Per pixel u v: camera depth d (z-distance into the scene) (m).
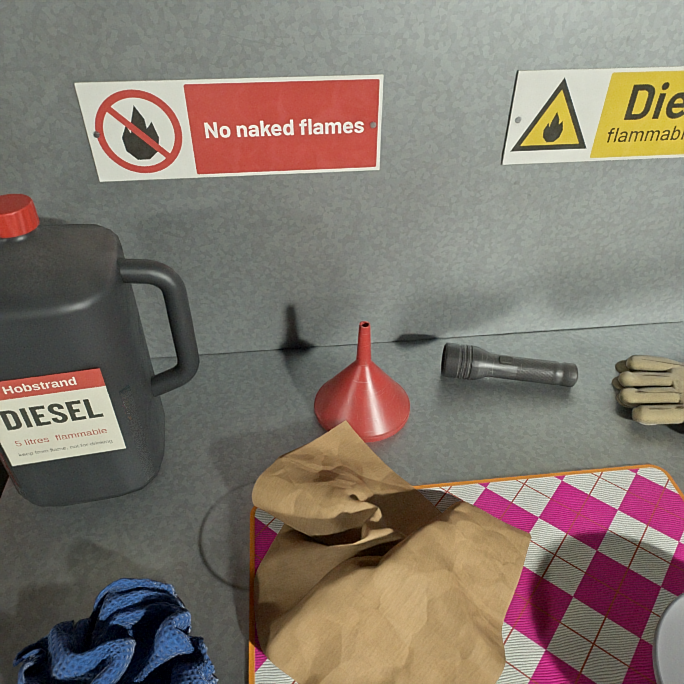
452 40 0.591
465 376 0.744
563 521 0.596
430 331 0.819
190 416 0.710
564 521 0.596
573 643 0.503
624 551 0.570
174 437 0.684
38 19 0.540
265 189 0.665
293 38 0.574
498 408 0.723
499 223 0.726
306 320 0.783
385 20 0.573
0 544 0.576
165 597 0.517
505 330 0.834
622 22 0.599
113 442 0.559
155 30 0.556
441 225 0.719
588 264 0.780
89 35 0.553
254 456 0.663
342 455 0.647
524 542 0.574
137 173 0.634
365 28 0.576
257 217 0.685
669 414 0.685
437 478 0.640
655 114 0.660
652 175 0.710
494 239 0.740
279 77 0.592
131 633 0.498
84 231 0.538
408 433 0.691
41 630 0.512
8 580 0.547
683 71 0.634
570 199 0.717
